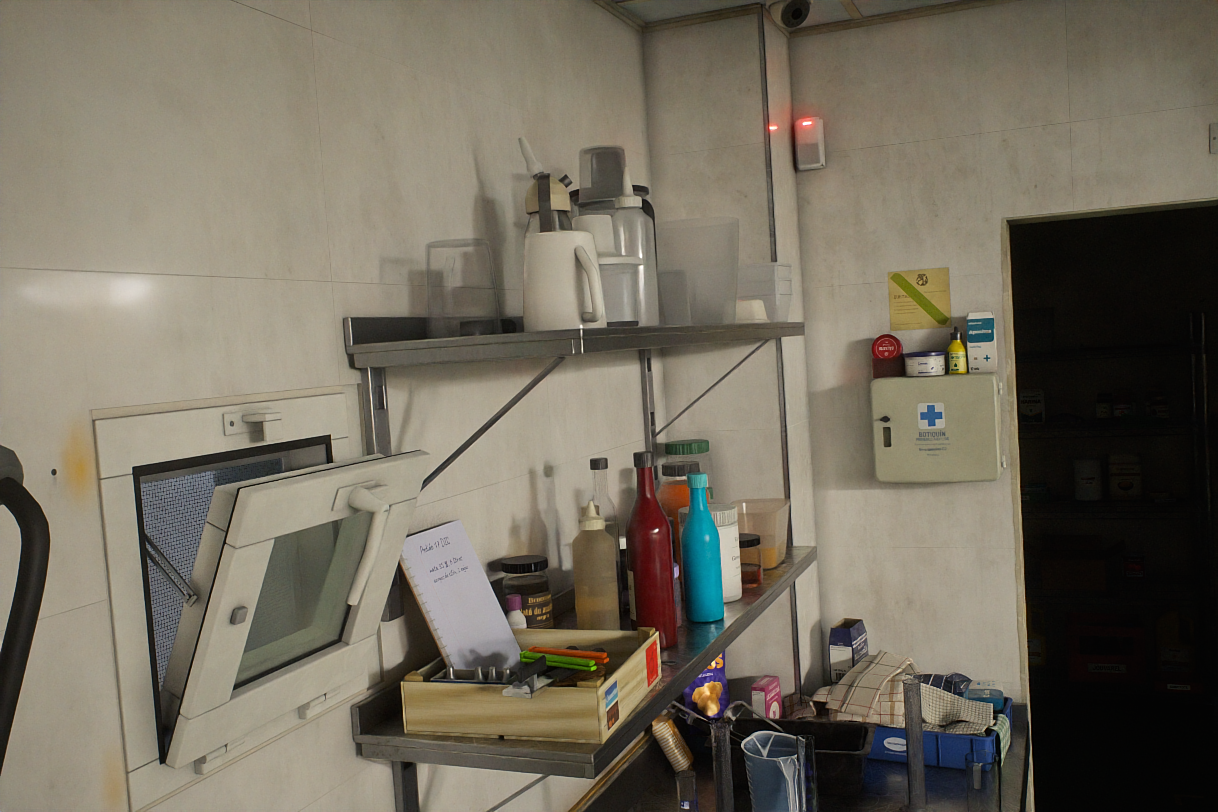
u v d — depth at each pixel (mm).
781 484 2439
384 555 1310
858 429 2616
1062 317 5298
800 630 2484
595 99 2212
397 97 1547
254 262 1260
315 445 1343
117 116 1084
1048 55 2398
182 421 1143
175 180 1152
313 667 1259
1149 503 5222
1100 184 2380
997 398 2399
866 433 2609
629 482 2304
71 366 1023
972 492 2531
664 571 1678
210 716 1107
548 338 1303
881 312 2574
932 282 2525
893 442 2480
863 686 2349
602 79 2250
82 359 1035
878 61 2531
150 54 1127
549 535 1943
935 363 2456
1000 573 2522
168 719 1114
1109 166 2371
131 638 1071
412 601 1534
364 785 1416
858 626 2537
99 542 1045
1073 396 5308
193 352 1167
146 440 1098
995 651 2540
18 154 980
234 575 1052
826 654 2688
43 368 995
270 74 1298
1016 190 2444
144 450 1095
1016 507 2497
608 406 2214
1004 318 2474
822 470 2656
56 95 1019
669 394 2520
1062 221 5263
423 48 1616
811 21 2527
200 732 1102
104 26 1074
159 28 1140
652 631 1523
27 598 677
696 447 2395
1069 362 5302
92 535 1038
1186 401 5129
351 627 1315
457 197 1691
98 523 1045
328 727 1352
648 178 2480
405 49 1571
